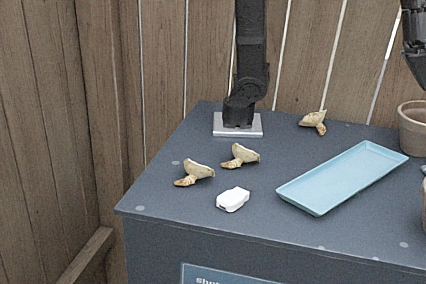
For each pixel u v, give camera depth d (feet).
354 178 3.136
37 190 3.974
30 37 3.430
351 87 3.841
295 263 2.746
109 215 5.169
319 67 3.808
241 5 3.017
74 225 4.738
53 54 3.741
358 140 3.548
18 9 3.243
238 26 3.099
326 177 3.130
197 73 4.093
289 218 2.814
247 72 3.279
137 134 4.624
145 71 4.202
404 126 3.252
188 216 2.794
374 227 2.779
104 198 5.036
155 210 2.826
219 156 3.308
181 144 3.412
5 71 3.266
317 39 3.683
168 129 4.503
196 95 4.220
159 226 2.834
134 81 4.287
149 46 4.053
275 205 2.905
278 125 3.680
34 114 3.690
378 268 2.619
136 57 4.143
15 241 3.847
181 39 3.948
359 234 2.726
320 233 2.721
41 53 3.594
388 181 3.148
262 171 3.185
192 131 3.561
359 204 2.944
